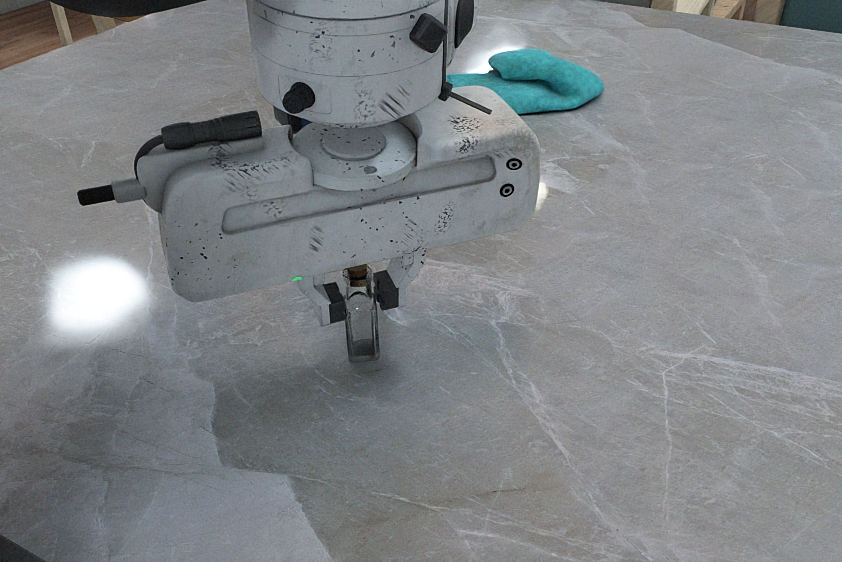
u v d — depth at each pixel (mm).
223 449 421
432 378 465
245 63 896
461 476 404
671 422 433
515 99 763
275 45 321
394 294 455
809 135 726
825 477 401
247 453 419
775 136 725
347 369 472
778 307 516
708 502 389
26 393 458
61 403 451
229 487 400
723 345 486
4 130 756
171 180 357
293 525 381
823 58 887
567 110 778
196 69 882
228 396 454
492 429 431
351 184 369
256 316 515
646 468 407
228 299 531
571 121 757
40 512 389
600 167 679
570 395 452
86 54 926
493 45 935
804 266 554
